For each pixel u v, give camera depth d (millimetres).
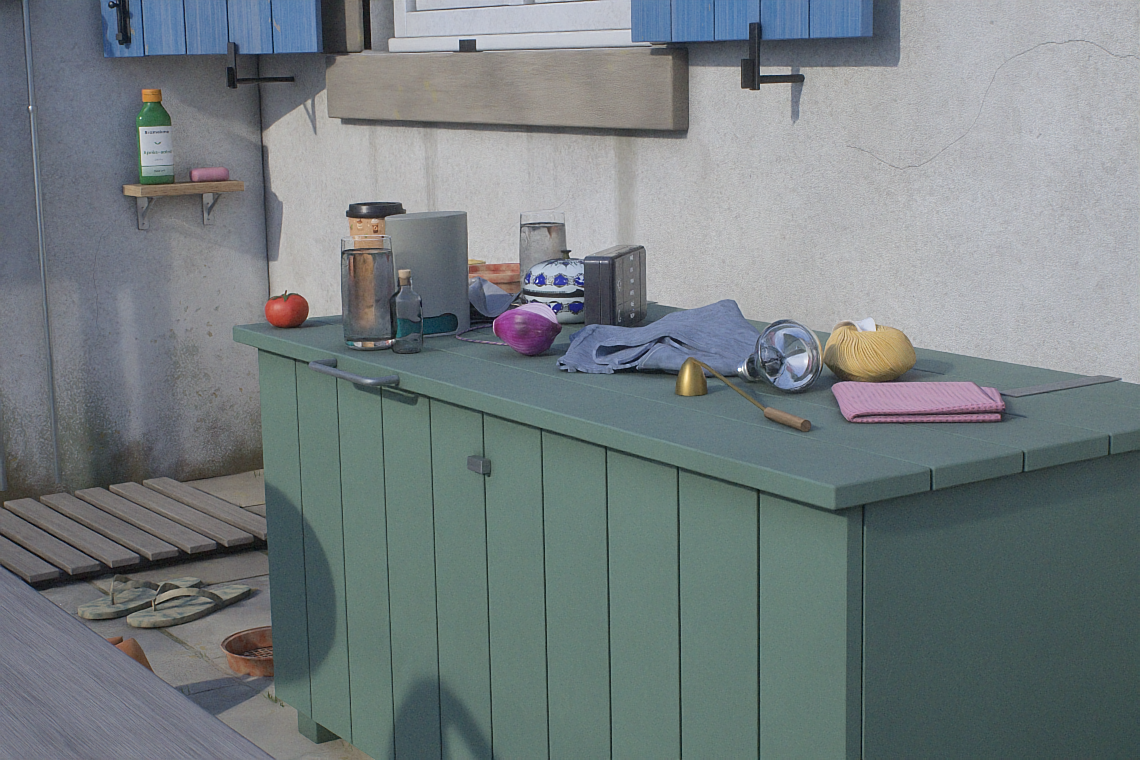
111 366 4119
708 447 1704
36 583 3412
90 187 4038
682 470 1767
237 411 4302
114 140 4054
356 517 2363
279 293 4267
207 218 4193
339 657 2453
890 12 2523
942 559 1648
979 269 2441
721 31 2703
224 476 4289
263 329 2510
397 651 2310
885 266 2588
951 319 2493
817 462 1633
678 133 2947
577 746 1982
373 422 2293
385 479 2284
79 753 550
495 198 3431
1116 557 1780
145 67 4071
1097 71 2243
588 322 2366
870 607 1607
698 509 1753
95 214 4053
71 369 4069
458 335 2420
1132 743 1832
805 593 1636
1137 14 2184
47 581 3424
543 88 3192
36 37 3930
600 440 1826
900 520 1613
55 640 659
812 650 1637
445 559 2179
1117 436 1735
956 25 2425
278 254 4247
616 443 1803
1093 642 1778
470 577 2134
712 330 2165
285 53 4098
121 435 4153
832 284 2684
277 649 2621
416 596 2251
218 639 3079
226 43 3868
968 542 1664
